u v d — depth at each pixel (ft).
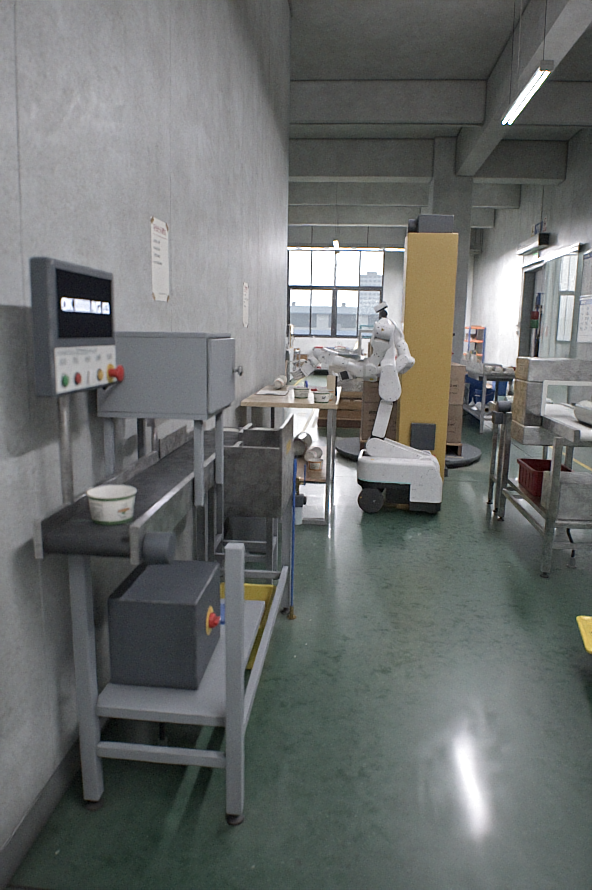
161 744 5.806
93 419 5.764
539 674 7.424
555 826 5.042
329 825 5.048
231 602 4.674
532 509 14.666
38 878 4.435
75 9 4.971
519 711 6.671
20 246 4.355
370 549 11.738
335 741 6.138
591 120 24.874
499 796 5.395
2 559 4.278
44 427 4.827
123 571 6.688
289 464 7.715
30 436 4.617
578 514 10.455
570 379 11.051
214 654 5.897
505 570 10.784
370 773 5.682
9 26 4.036
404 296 16.377
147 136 6.891
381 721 6.476
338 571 10.618
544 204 36.434
